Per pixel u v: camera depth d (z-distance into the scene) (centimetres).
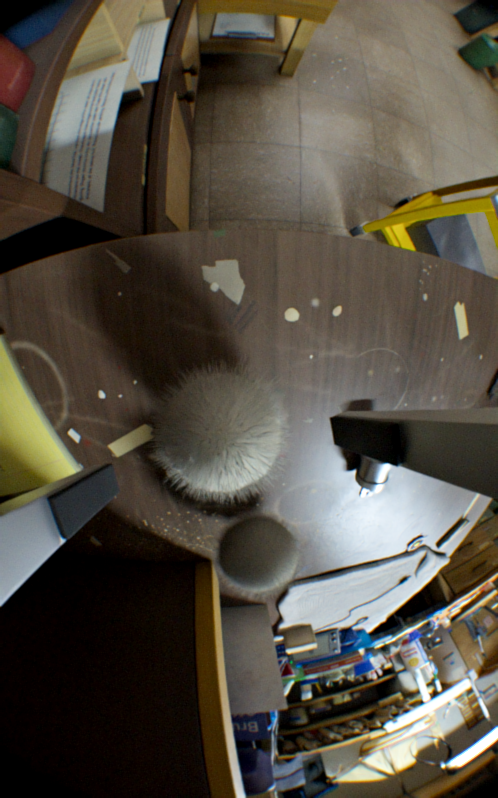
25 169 6.3
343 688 81.8
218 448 10.6
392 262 14.3
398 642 74.7
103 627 15.1
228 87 45.8
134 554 23.2
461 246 52.7
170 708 9.2
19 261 18.6
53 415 15.2
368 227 66.4
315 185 68.5
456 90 39.7
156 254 12.3
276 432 12.9
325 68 42.2
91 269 11.9
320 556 27.7
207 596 20.6
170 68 16.1
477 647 77.8
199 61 29.7
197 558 24.5
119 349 14.3
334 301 15.0
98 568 21.3
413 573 38.8
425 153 62.2
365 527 26.4
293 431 18.7
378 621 55.4
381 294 15.2
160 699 9.8
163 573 22.4
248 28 23.4
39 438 14.9
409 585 42.9
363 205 72.9
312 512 23.2
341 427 7.1
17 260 17.8
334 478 21.6
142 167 24.0
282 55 33.4
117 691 9.4
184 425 11.0
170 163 30.8
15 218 8.4
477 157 60.4
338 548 27.6
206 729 7.8
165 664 13.2
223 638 27.1
